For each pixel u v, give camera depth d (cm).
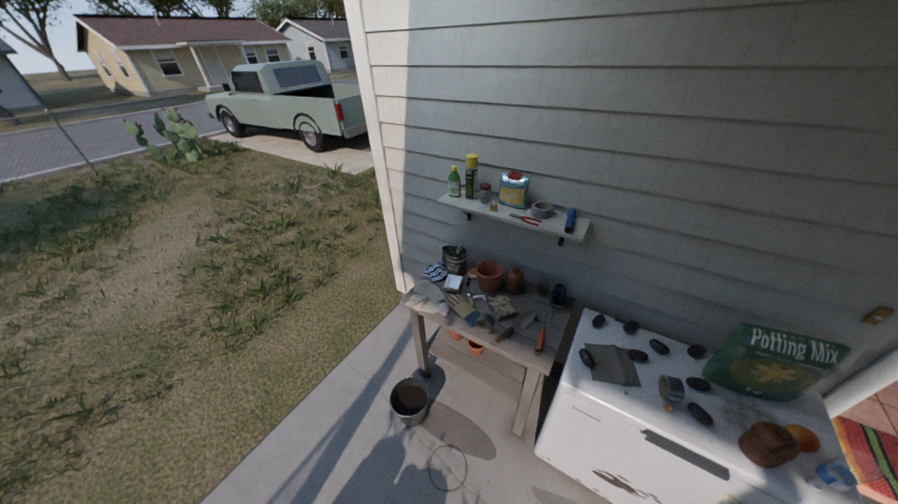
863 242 96.0
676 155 110.1
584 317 150.5
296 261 340.8
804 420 107.8
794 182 97.4
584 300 167.4
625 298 152.4
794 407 111.5
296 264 338.0
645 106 107.6
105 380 228.1
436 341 210.5
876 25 74.7
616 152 121.0
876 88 79.6
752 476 95.4
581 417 128.4
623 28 100.4
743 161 101.0
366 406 201.4
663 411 112.2
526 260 175.1
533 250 169.2
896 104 79.0
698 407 108.8
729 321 131.0
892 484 156.3
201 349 246.2
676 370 125.4
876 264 96.7
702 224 117.3
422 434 185.8
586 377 124.4
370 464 173.7
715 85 95.6
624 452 124.8
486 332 149.0
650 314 150.2
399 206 212.2
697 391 117.8
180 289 306.7
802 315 115.1
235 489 166.5
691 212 117.4
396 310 271.8
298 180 501.9
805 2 78.8
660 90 103.4
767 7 82.5
